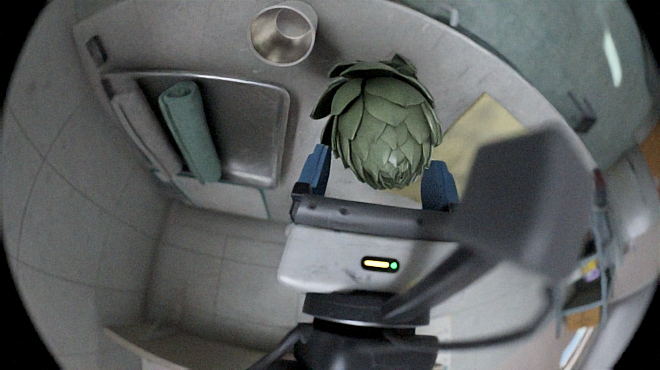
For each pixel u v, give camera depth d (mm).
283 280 83
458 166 317
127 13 91
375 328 68
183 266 480
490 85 185
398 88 133
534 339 517
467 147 276
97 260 209
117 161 294
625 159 1022
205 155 261
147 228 430
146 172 418
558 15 413
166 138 258
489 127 238
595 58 448
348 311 69
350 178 382
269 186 379
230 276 513
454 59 167
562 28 466
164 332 292
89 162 203
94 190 223
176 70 171
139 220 392
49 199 93
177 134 205
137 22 107
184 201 538
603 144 1103
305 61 185
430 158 150
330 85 201
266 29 134
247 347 406
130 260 334
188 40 148
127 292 291
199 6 119
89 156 202
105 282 217
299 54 140
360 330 68
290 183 407
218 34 150
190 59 169
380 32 155
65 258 112
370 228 102
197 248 525
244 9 132
